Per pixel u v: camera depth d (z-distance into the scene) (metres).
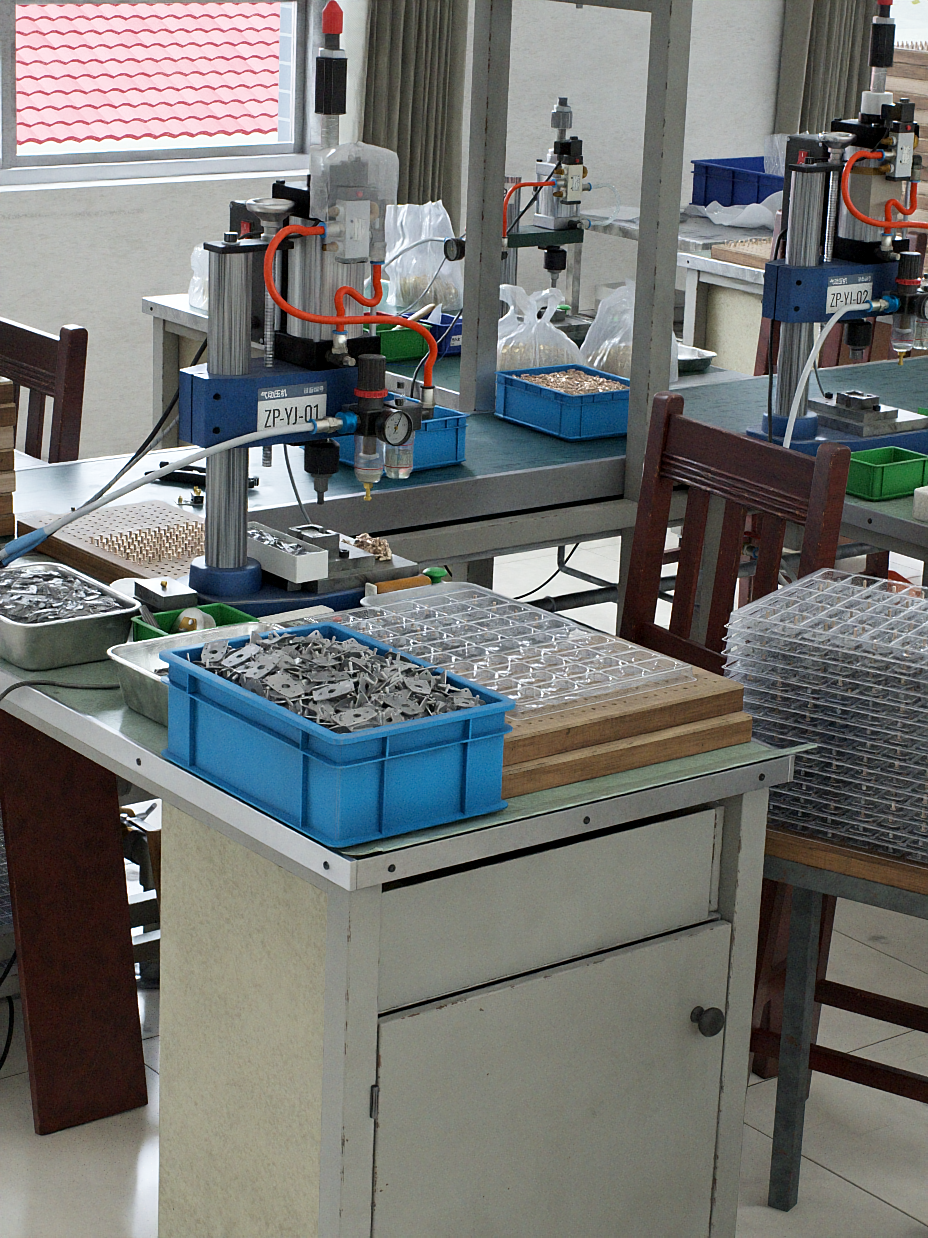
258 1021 2.896
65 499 3.927
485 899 2.783
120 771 2.983
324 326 3.270
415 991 2.755
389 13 6.765
